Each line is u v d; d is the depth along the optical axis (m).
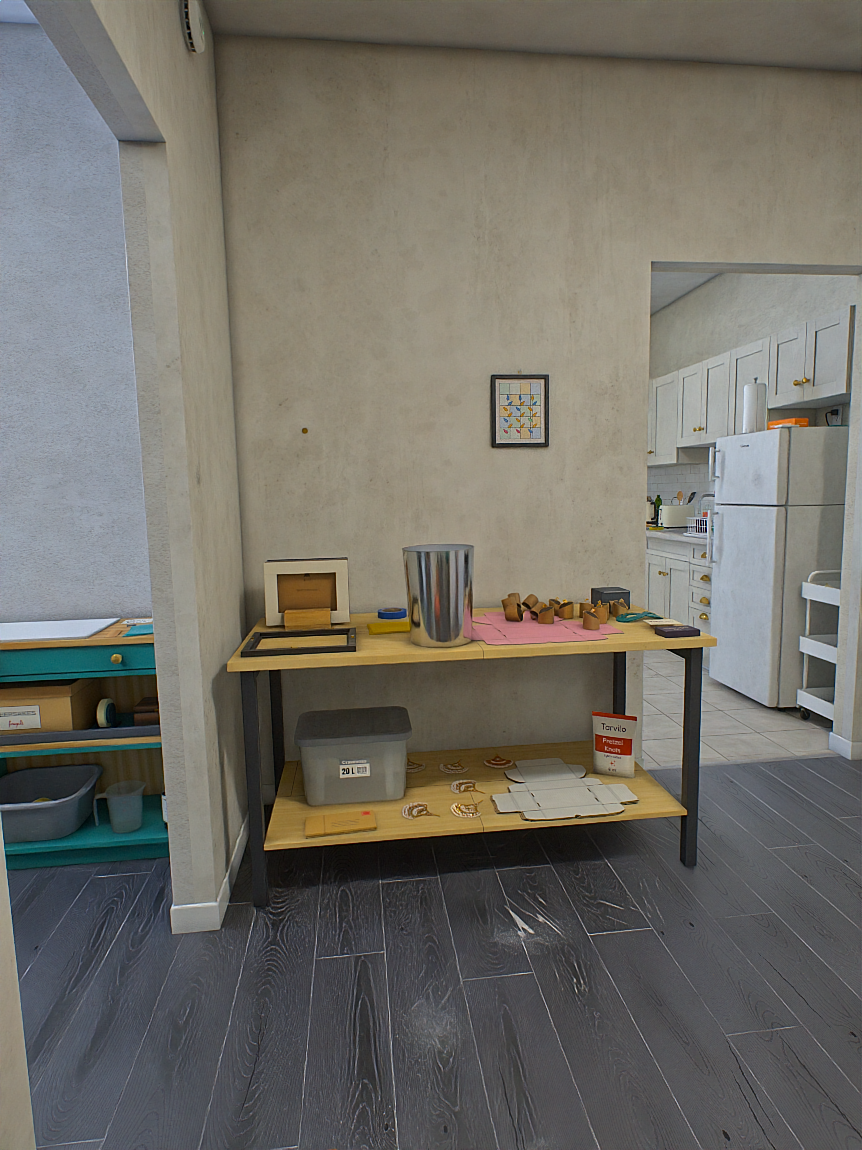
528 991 1.608
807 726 3.318
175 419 1.694
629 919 1.867
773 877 2.052
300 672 2.567
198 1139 1.256
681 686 4.025
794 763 2.883
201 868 1.842
